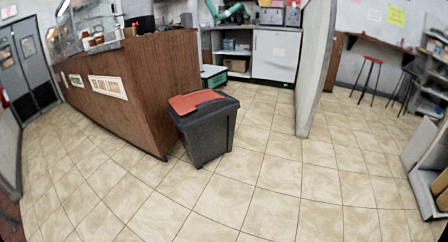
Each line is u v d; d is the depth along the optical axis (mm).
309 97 1025
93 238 513
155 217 707
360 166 857
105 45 627
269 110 1644
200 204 791
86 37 860
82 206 671
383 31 1370
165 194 844
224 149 1109
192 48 1116
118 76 740
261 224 666
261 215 711
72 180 833
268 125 1412
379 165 807
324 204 694
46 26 1502
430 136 448
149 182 916
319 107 1646
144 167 1028
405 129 1068
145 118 823
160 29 2825
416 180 491
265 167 1000
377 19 1338
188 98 879
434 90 941
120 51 627
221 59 2727
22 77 1311
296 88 1870
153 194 839
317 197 745
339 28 1761
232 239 609
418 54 1063
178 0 2615
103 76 829
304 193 787
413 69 1270
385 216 470
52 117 1764
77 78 1150
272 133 1308
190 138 819
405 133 1014
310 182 846
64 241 417
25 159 878
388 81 1668
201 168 1025
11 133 881
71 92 1579
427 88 1046
